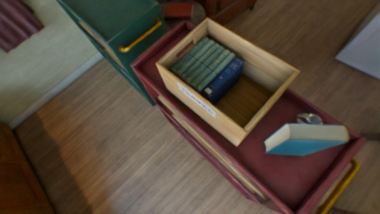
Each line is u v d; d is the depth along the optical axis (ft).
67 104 6.377
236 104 2.386
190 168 5.032
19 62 5.190
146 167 5.201
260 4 6.896
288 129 1.539
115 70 6.643
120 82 6.414
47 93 6.347
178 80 1.952
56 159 5.662
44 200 4.898
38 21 4.590
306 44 5.986
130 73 3.863
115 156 5.443
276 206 2.390
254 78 2.415
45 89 6.241
